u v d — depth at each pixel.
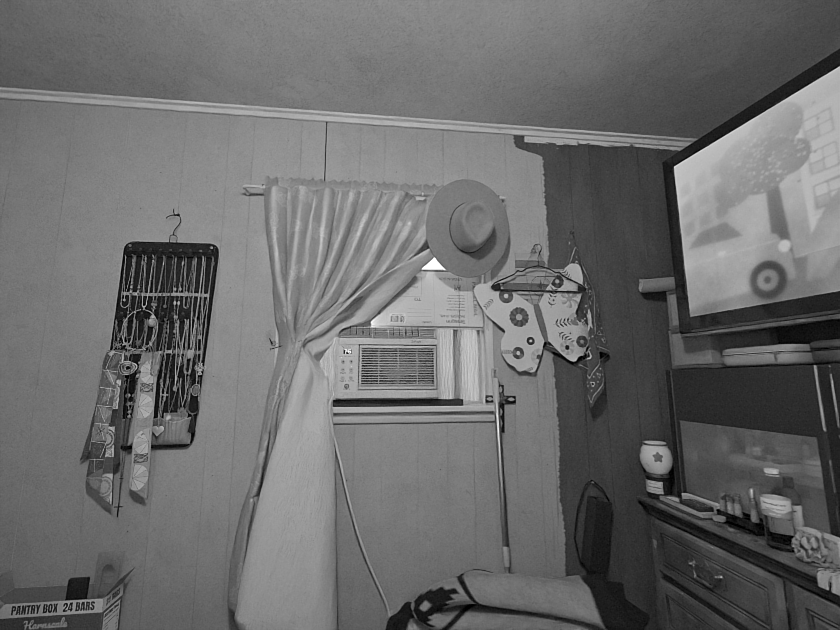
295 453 1.356
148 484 1.434
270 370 1.543
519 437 1.617
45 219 1.530
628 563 1.591
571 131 1.830
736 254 1.300
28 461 1.401
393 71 1.489
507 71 1.490
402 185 1.646
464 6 1.231
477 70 1.485
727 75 1.513
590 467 1.632
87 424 1.441
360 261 1.573
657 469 1.546
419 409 1.538
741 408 1.380
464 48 1.387
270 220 1.506
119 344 1.469
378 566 1.482
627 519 1.618
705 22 1.289
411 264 1.553
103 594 1.339
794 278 1.138
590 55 1.418
